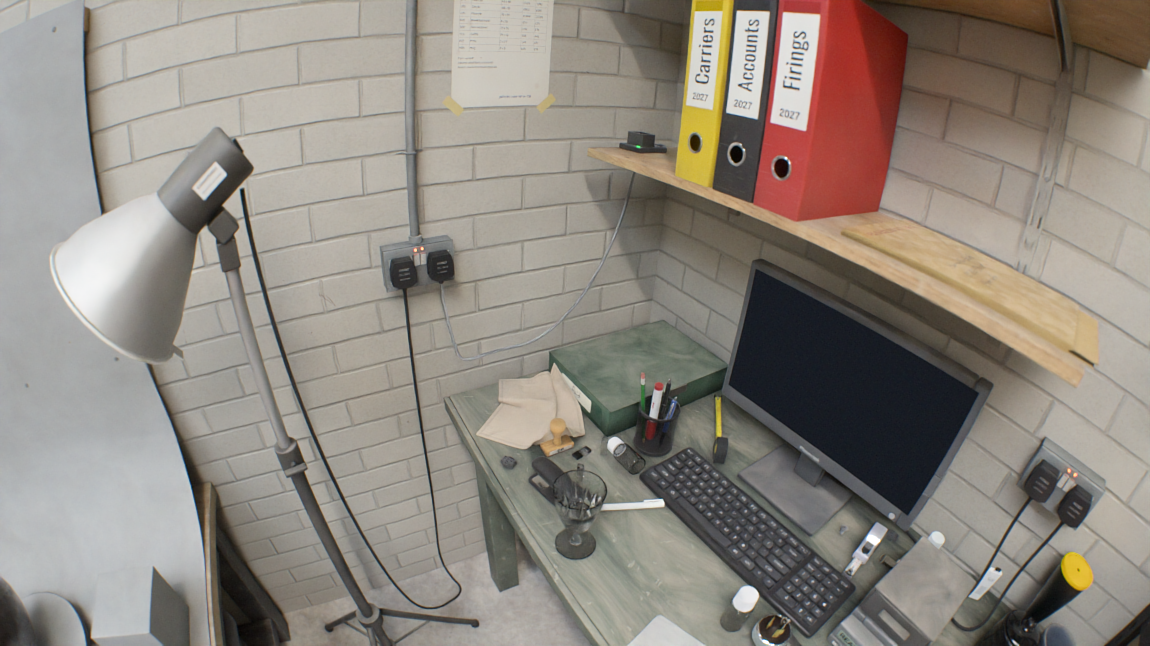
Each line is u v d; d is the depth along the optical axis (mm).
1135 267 359
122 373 645
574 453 939
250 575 992
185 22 500
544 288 1170
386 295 960
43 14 290
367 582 1294
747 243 1040
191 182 406
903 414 646
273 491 990
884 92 595
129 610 435
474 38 806
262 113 663
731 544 748
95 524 606
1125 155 336
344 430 1038
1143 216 333
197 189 413
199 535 720
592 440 986
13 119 331
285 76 656
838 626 563
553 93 949
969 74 523
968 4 429
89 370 595
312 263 841
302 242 812
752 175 629
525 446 952
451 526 1374
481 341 1141
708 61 635
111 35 421
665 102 1102
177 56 521
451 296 1045
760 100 580
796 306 790
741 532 767
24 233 423
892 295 759
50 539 522
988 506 623
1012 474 580
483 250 1037
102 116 476
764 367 882
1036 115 449
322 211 809
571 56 926
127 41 447
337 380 977
